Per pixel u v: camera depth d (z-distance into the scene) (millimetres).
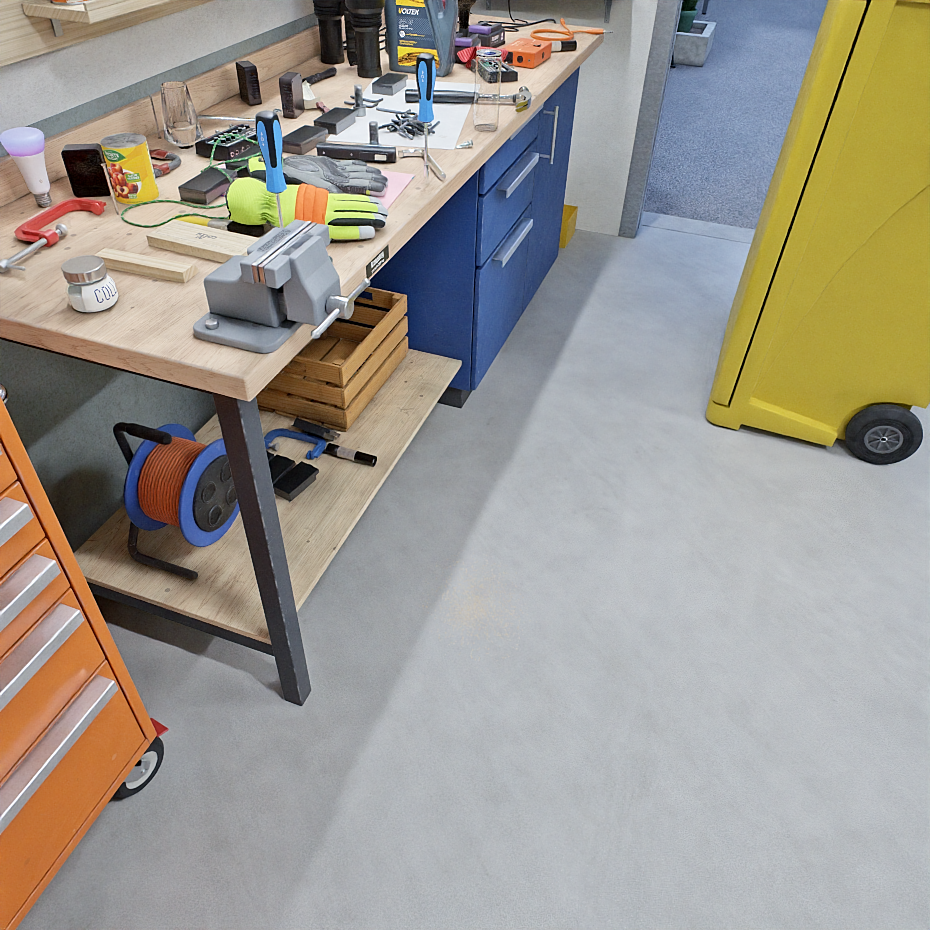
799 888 1385
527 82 2040
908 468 2278
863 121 1769
